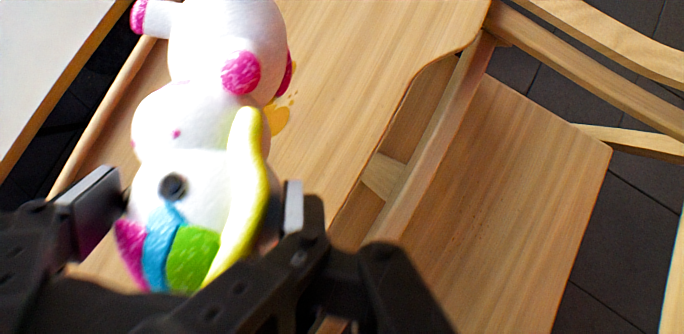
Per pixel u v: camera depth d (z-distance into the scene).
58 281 0.080
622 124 0.965
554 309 0.395
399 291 0.069
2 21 0.311
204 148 0.137
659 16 1.046
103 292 0.069
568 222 0.419
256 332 0.070
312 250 0.087
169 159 0.134
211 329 0.055
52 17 0.311
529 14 1.053
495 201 0.429
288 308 0.071
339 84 0.296
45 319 0.060
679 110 0.299
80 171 0.281
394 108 0.291
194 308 0.060
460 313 0.396
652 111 0.299
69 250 0.103
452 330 0.058
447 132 0.322
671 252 0.882
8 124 0.289
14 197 0.944
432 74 0.471
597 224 0.900
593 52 1.019
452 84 0.342
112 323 0.061
